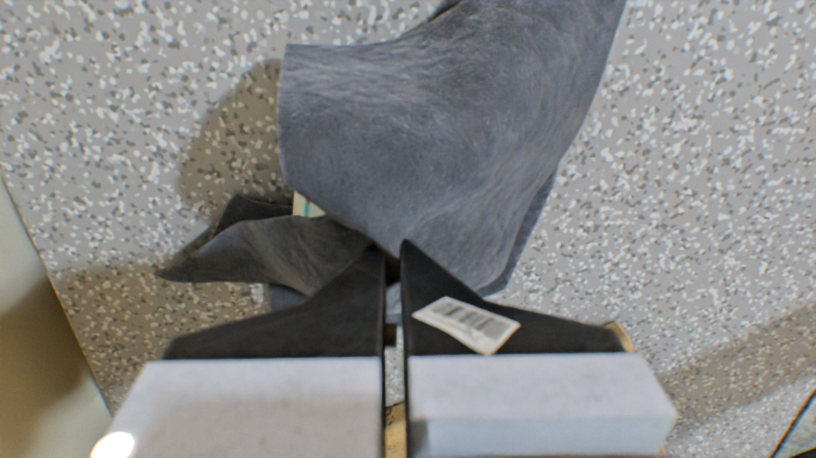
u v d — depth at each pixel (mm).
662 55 175
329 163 110
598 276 227
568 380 66
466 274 162
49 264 208
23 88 170
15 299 254
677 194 206
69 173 187
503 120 126
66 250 205
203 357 74
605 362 69
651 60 176
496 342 75
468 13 144
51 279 212
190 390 65
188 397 64
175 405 63
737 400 279
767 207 211
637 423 62
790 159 200
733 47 175
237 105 177
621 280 229
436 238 140
